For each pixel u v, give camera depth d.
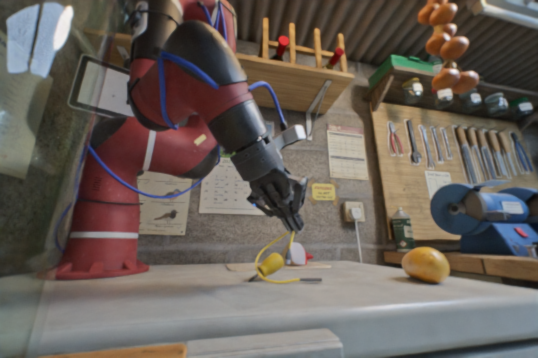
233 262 0.808
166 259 0.766
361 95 1.166
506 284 0.549
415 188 1.005
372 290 0.324
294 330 0.223
